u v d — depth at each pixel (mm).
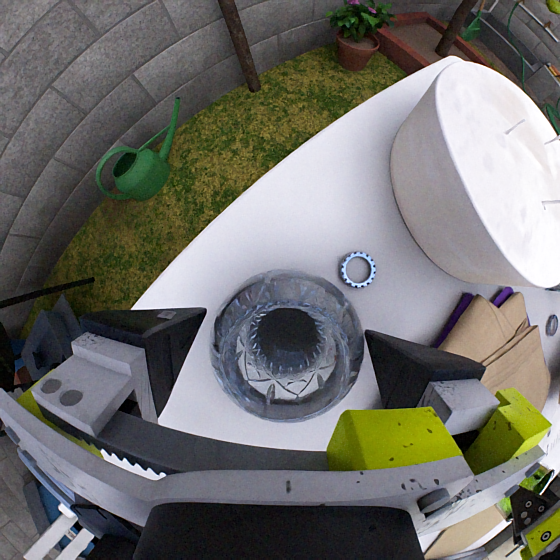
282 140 859
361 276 148
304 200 149
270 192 150
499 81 74
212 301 152
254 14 503
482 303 125
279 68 851
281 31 645
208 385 154
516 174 76
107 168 764
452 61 139
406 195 129
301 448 152
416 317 147
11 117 244
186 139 874
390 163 143
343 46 679
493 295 144
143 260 890
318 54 828
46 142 429
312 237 149
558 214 74
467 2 305
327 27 708
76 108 430
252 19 524
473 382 57
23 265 691
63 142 492
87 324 55
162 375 68
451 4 586
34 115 315
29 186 484
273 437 153
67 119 434
